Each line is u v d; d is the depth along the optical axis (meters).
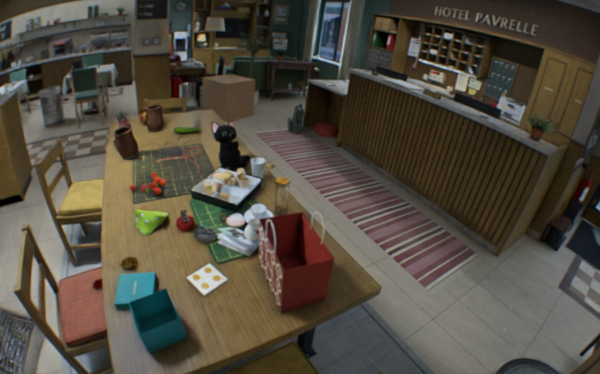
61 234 1.465
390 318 1.789
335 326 1.683
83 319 0.906
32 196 2.095
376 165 3.528
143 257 0.953
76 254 1.709
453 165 2.658
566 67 2.921
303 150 3.841
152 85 3.023
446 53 4.758
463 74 4.620
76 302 0.958
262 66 5.604
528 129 3.565
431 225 2.770
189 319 0.788
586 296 2.075
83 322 0.895
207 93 4.365
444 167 2.747
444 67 4.634
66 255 1.671
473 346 1.636
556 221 2.721
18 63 4.010
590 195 3.286
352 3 6.142
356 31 6.226
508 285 2.156
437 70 5.024
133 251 0.965
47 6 4.039
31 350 0.939
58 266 1.573
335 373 1.414
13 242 1.573
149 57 2.843
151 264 0.935
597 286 2.198
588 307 1.953
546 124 1.949
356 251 2.315
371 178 3.434
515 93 3.957
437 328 1.748
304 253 1.052
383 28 5.329
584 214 3.399
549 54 3.060
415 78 5.470
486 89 4.329
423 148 2.911
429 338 1.676
